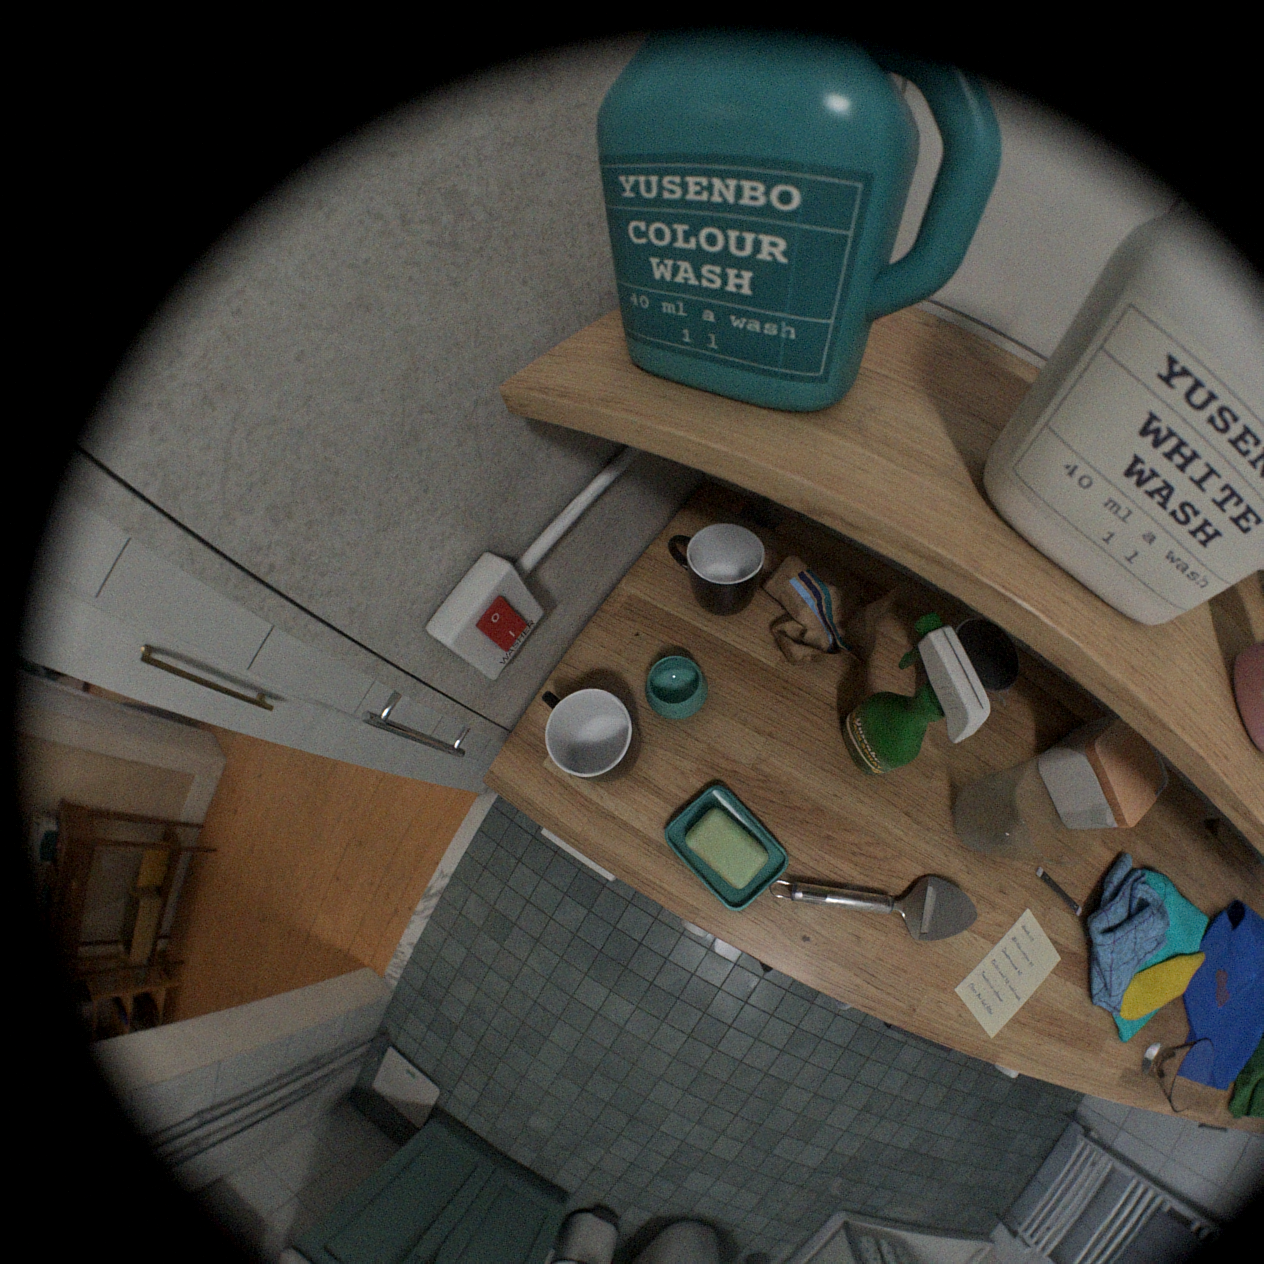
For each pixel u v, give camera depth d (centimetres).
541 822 45.9
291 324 8.4
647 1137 106.0
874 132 5.0
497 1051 112.0
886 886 44.8
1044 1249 62.3
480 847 130.1
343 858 126.2
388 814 131.4
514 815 133.2
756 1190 100.3
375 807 131.8
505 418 24.0
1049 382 10.7
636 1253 89.9
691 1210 97.3
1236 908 41.1
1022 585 15.8
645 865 45.1
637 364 18.6
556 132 9.4
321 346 10.5
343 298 9.6
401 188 7.2
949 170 5.8
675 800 46.9
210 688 35.6
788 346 14.1
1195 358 5.3
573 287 20.2
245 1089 48.9
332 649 21.6
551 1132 104.6
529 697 49.3
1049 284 15.8
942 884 43.7
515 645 36.2
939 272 9.7
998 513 16.9
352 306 10.3
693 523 56.4
